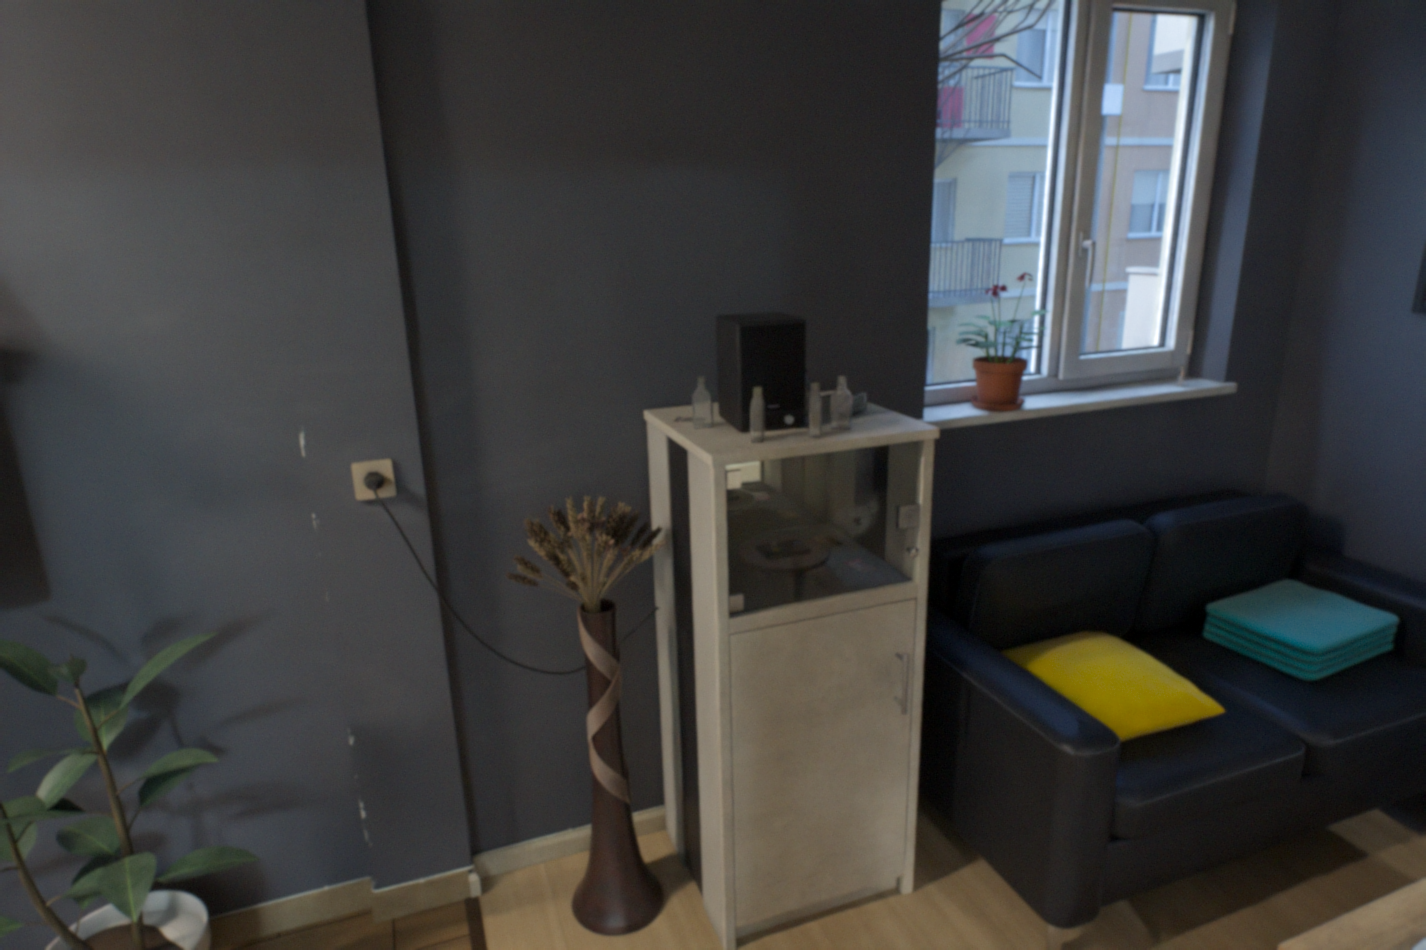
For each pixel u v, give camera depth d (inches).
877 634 76.19
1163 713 79.48
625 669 89.56
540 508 81.99
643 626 89.00
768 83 79.11
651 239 79.08
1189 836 78.29
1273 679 89.71
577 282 77.78
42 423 66.56
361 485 73.14
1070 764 69.90
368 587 75.97
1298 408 110.11
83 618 70.98
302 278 68.03
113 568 70.80
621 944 80.89
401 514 75.33
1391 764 86.72
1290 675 90.15
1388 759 86.30
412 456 74.40
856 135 83.32
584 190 75.95
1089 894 73.59
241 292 68.90
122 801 75.73
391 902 84.11
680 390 83.80
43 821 73.92
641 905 83.06
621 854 82.07
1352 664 91.15
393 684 78.99
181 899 74.10
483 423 78.11
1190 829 78.07
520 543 82.19
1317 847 90.51
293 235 67.05
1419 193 94.54
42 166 62.55
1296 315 108.89
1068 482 103.81
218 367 69.70
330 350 70.04
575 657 87.24
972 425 95.70
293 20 63.52
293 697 78.53
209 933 71.33
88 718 63.90
